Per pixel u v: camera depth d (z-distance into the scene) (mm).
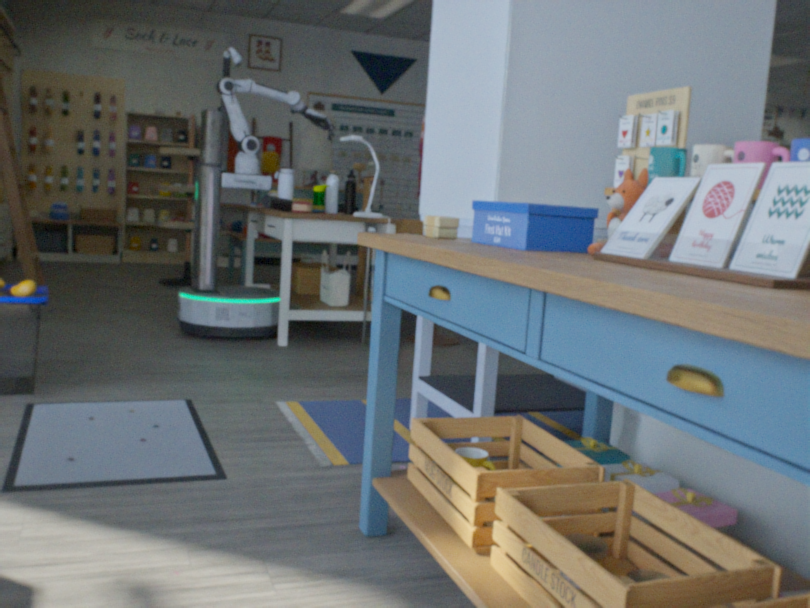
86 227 8804
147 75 8793
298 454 2678
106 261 8616
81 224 8431
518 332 1323
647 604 1177
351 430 2980
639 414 2252
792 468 782
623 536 1609
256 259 9492
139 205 8949
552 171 2380
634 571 1371
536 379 2996
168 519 2081
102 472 2366
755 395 832
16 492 2185
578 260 1433
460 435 2029
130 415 2971
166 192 8860
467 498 1653
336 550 1967
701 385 882
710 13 2492
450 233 1944
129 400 3200
